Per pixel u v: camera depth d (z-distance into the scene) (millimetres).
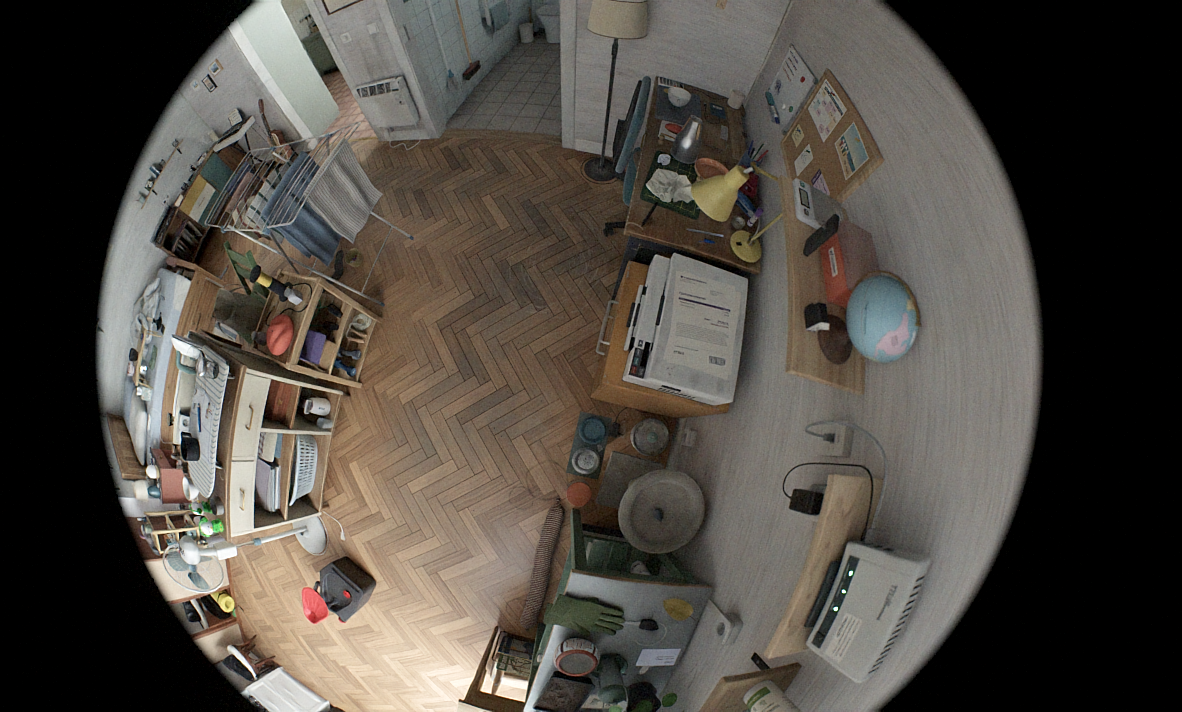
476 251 1809
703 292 953
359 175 1047
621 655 656
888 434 354
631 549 1106
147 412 980
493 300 1739
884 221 406
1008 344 115
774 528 597
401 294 1751
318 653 1141
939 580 127
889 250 398
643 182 1058
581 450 1527
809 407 619
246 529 767
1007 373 115
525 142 2020
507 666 1110
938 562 147
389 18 922
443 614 1338
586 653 587
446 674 1216
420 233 1845
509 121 2079
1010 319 110
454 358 1667
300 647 1127
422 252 1813
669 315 937
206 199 1645
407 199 1914
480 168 1963
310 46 1962
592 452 1527
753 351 982
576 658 640
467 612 1349
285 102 1483
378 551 1414
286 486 1104
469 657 1265
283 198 931
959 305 222
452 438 1575
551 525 1424
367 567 1383
